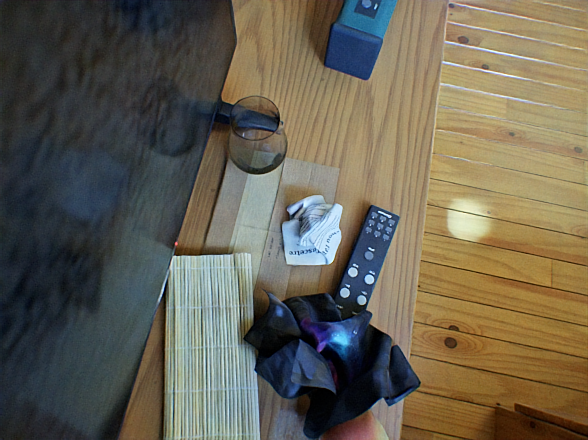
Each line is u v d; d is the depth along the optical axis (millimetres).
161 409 471
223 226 535
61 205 224
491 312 1069
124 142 283
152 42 293
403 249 541
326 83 612
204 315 494
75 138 224
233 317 494
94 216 263
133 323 376
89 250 266
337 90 609
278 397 480
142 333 407
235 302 499
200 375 476
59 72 199
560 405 1009
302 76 613
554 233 1143
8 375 209
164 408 464
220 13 443
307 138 583
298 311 478
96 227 268
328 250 520
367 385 423
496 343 1046
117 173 282
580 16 1380
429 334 1045
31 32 175
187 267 506
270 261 524
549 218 1156
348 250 537
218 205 543
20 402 224
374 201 559
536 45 1335
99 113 243
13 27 165
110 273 304
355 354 455
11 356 208
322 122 592
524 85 1286
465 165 1193
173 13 319
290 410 477
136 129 297
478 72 1292
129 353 382
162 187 377
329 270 528
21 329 212
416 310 1062
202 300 498
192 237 532
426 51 638
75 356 277
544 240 1135
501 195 1170
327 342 457
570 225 1153
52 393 256
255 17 642
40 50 183
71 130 219
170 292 497
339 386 476
